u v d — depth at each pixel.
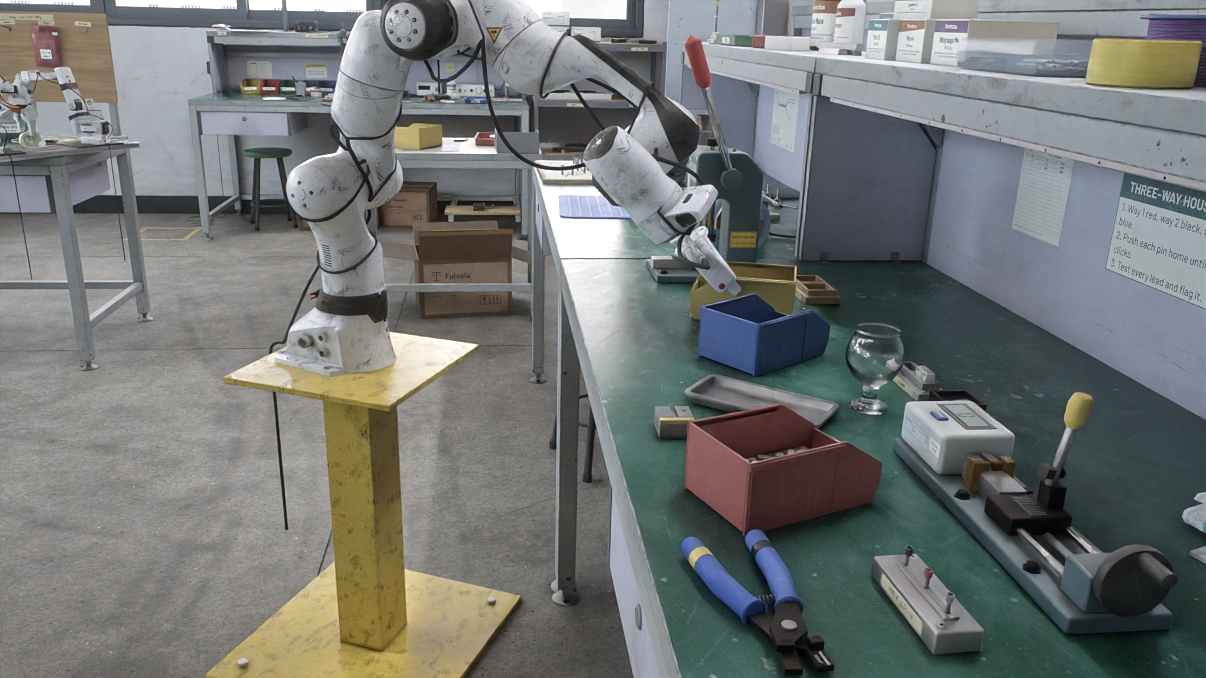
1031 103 1.086
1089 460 1.048
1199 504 0.955
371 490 1.782
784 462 0.866
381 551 1.840
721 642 0.722
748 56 2.285
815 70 1.818
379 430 1.775
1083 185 1.407
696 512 0.914
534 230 3.186
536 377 3.372
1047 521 0.849
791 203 2.537
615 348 1.370
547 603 2.088
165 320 3.938
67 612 2.014
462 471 2.688
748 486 0.856
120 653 1.890
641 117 1.461
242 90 5.615
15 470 2.627
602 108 6.116
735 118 3.157
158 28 5.689
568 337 1.891
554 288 4.558
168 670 1.845
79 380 3.277
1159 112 0.877
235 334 3.788
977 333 1.480
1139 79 0.975
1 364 3.406
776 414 0.986
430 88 5.781
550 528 2.398
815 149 1.843
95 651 1.894
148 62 5.744
